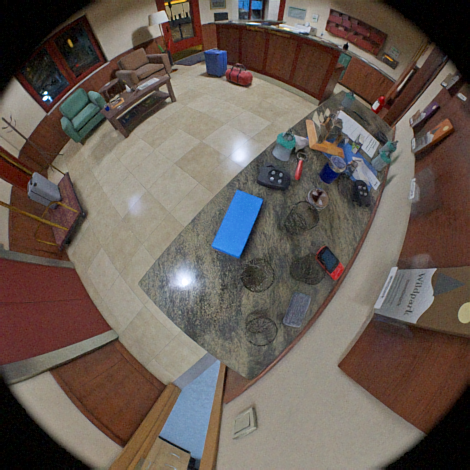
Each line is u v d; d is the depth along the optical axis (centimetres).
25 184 114.1
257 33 114.4
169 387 101.7
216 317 44.3
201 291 45.9
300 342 40.6
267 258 48.0
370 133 62.6
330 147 54.9
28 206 92.2
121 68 146.5
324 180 50.2
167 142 164.8
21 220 73.1
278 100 184.6
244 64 185.1
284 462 7.3
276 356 41.4
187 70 215.1
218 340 42.7
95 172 159.2
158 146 163.9
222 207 51.3
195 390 108.7
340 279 45.7
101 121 186.5
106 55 107.5
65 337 61.9
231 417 28.0
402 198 36.3
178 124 171.7
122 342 117.2
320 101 178.4
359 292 34.3
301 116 177.0
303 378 26.7
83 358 64.8
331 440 7.7
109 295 127.6
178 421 95.0
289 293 45.8
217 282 46.5
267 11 175.2
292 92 191.4
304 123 60.7
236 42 144.3
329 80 135.5
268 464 8.0
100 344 89.0
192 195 149.3
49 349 40.3
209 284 46.4
